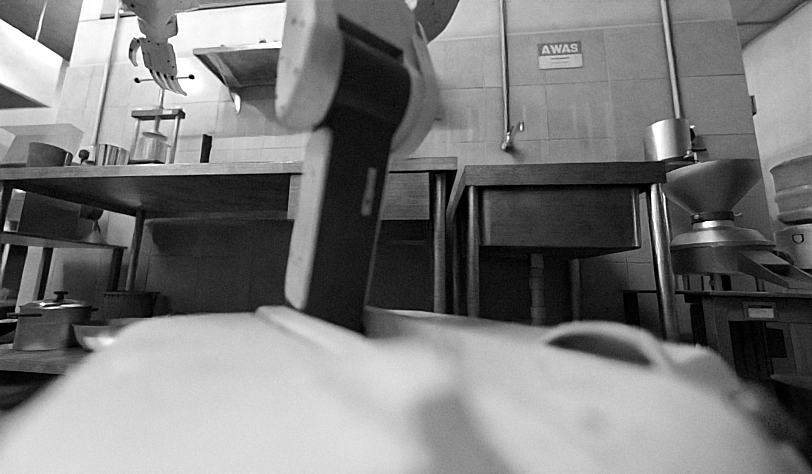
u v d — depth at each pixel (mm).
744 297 850
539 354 256
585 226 893
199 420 117
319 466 90
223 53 1534
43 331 1087
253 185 1150
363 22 452
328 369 153
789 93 2780
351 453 97
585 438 125
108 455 93
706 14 1494
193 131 1741
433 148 1549
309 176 461
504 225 922
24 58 2556
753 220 1320
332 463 92
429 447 97
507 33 1607
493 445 114
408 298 1446
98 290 1653
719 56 1449
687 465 124
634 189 893
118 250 1582
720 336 839
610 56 1514
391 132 467
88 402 131
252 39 1800
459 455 100
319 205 427
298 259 462
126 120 1810
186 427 111
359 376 127
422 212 847
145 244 1663
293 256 485
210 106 1754
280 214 1559
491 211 932
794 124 2740
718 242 961
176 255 1630
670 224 1250
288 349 246
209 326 357
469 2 1663
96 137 1817
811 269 1429
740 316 844
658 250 835
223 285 1570
